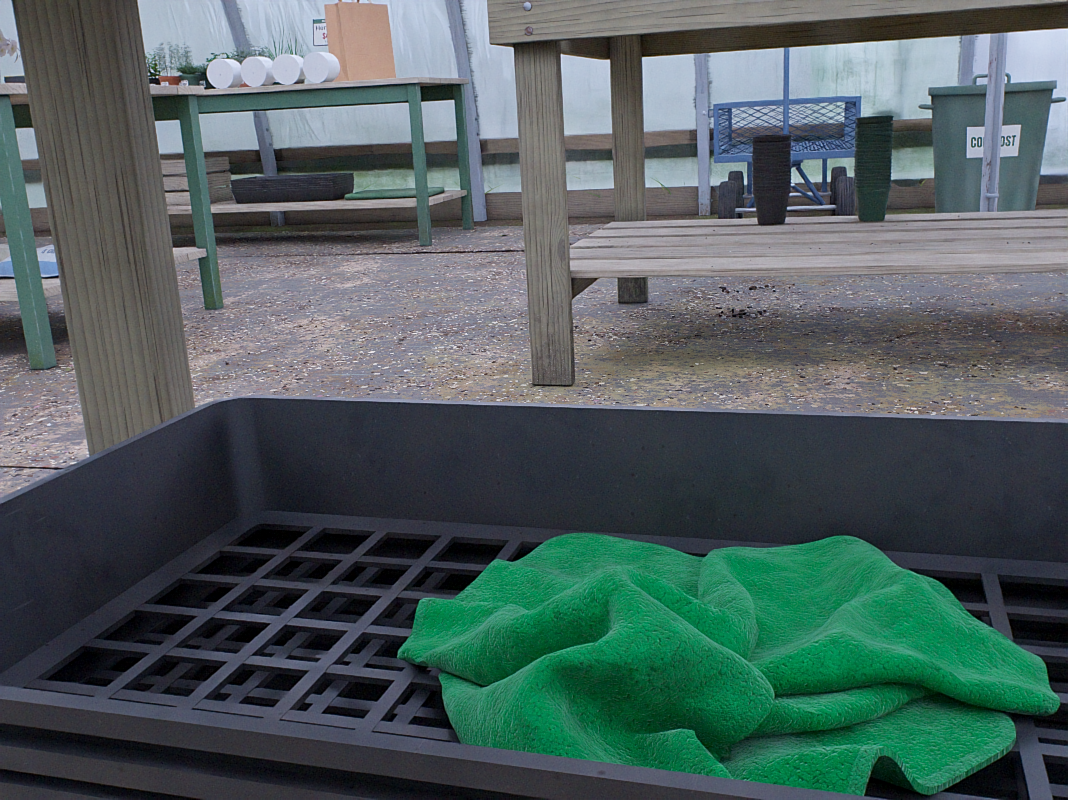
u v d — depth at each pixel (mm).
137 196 862
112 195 867
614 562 475
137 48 857
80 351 915
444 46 5560
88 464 466
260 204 5213
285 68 4877
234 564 534
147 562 491
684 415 496
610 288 3526
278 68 4883
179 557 509
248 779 258
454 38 5462
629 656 310
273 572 494
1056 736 360
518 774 235
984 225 2644
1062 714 483
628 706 319
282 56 4866
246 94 4974
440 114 5751
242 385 2482
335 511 552
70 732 277
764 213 2900
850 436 475
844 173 4910
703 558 449
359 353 2753
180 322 919
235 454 560
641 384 2302
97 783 279
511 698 313
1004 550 460
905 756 325
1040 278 3286
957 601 421
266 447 561
